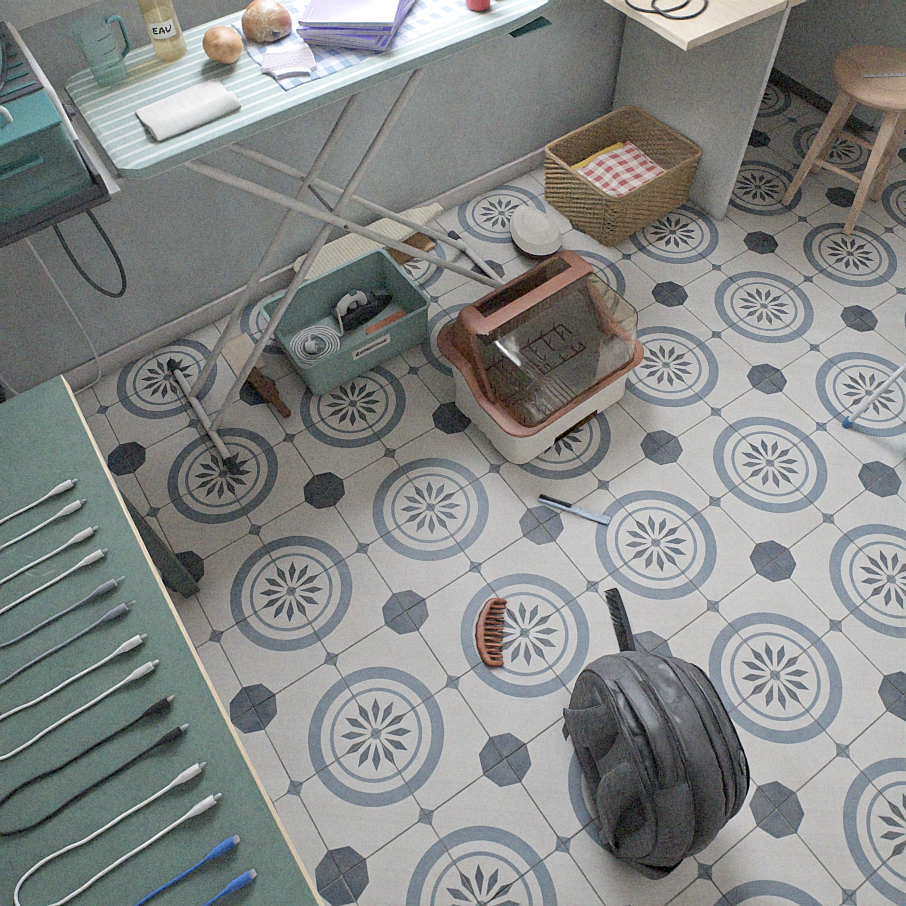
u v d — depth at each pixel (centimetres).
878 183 242.3
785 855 145.4
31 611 98.1
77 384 214.7
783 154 262.9
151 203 189.1
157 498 195.0
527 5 151.0
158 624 96.6
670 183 234.7
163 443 204.3
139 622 96.9
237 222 208.5
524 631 172.6
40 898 79.6
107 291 189.5
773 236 240.2
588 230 241.9
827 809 149.6
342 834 150.7
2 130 110.7
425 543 185.5
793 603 173.7
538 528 186.6
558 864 146.4
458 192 248.5
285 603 178.2
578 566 180.8
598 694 127.2
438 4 152.1
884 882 141.9
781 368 211.1
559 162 232.9
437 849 148.6
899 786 151.2
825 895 141.2
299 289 213.9
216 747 88.1
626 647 169.3
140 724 89.8
